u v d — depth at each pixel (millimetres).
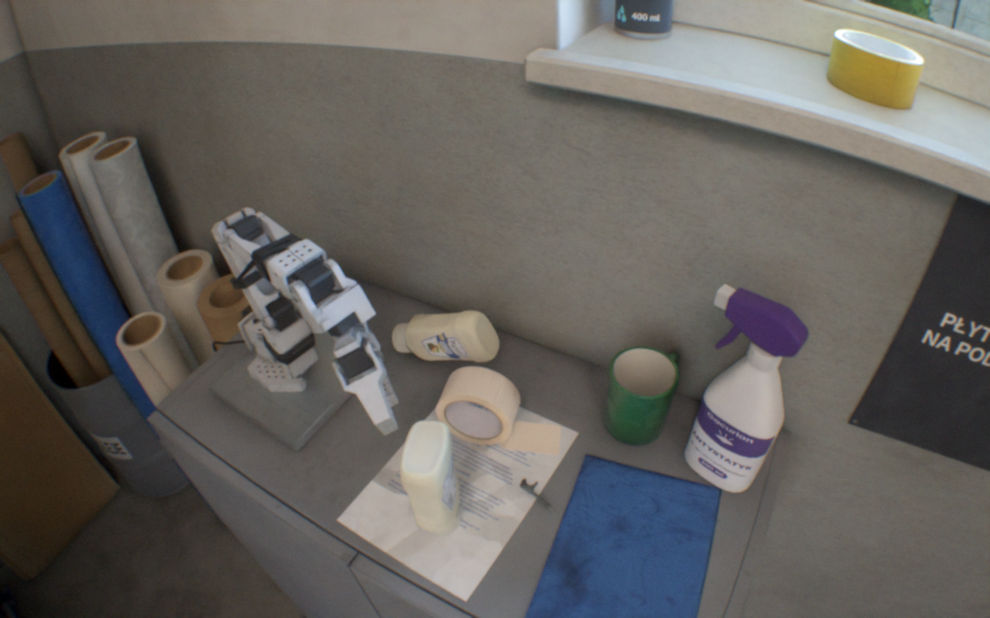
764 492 620
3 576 1445
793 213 523
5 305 1393
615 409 662
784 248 549
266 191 954
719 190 552
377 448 698
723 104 467
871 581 766
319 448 698
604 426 711
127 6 852
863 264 509
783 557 842
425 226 803
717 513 605
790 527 790
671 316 679
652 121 546
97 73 1045
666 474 651
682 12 630
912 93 444
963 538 615
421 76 651
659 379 694
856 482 671
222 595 1505
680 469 655
